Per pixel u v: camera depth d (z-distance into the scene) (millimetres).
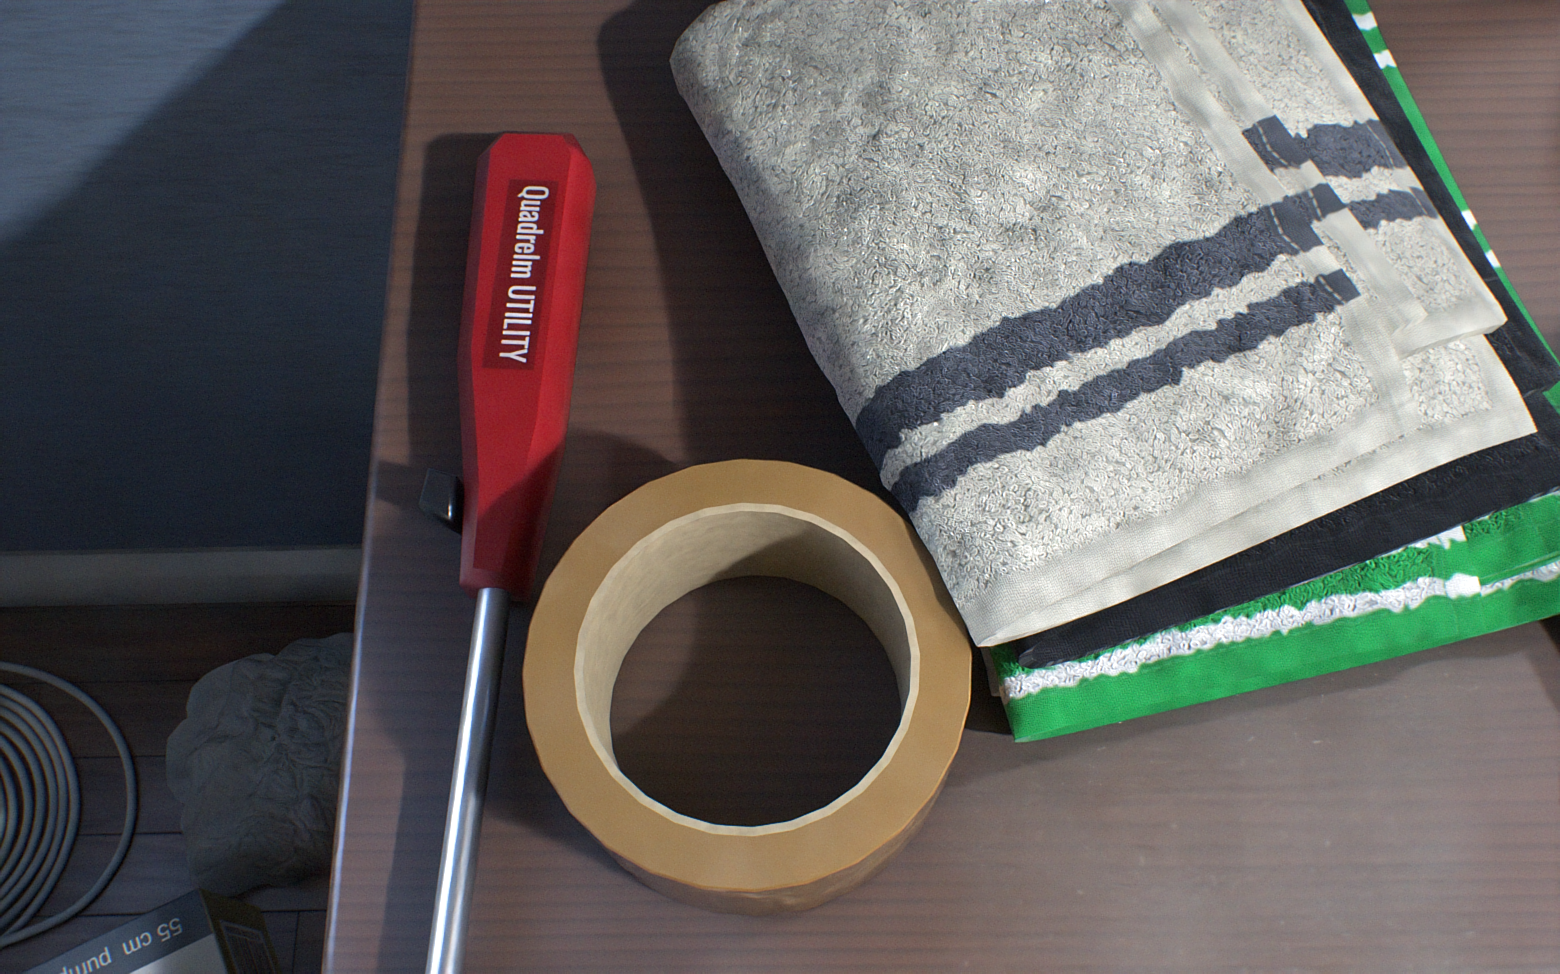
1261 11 430
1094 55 409
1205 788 390
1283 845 385
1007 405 370
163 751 1124
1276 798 389
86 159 650
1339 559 385
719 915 379
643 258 449
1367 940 376
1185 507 368
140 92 608
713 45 438
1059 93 405
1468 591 388
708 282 446
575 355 430
